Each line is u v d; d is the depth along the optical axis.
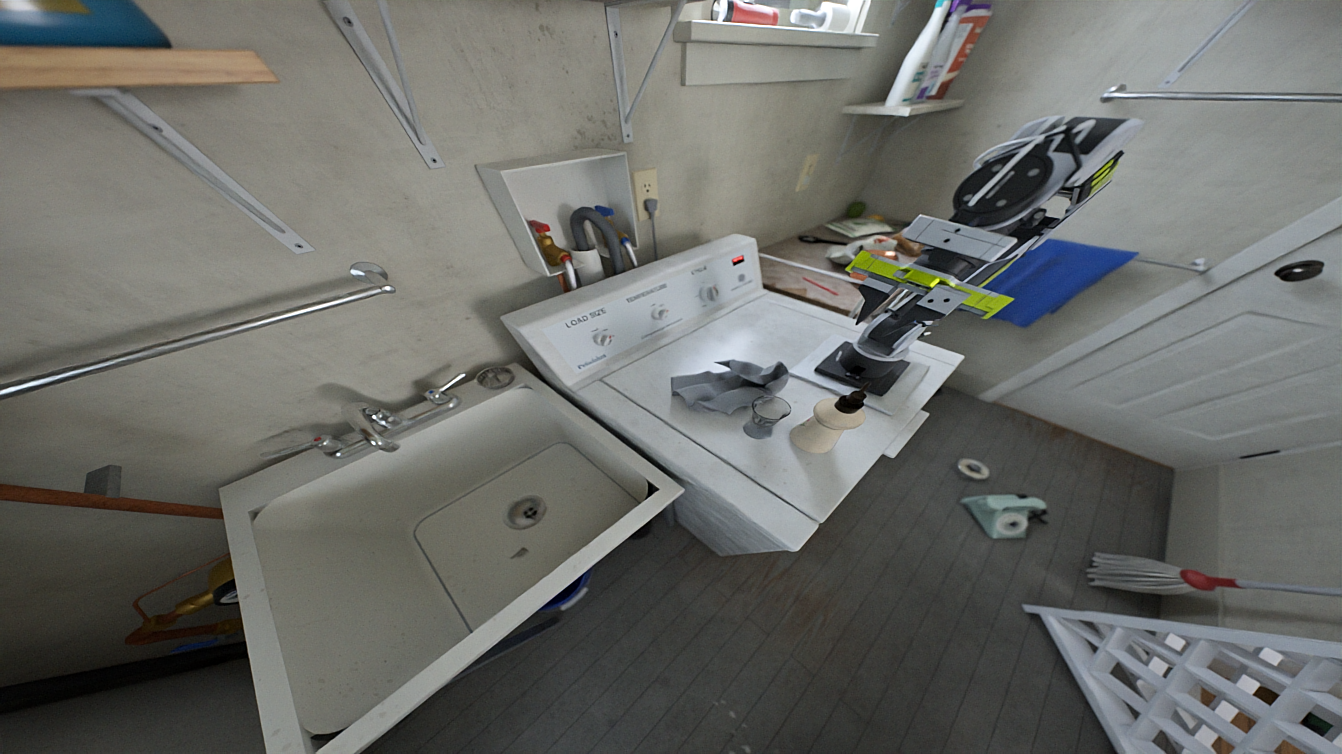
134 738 0.531
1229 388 1.110
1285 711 0.602
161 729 0.559
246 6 0.291
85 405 0.394
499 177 0.453
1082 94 0.890
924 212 1.298
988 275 0.455
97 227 0.318
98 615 0.576
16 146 0.270
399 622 0.535
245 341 0.447
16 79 0.174
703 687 0.917
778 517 0.435
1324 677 0.577
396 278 0.510
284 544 0.505
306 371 0.520
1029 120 0.977
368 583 0.557
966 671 0.933
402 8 0.343
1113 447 1.468
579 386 0.623
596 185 0.611
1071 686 0.908
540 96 0.468
